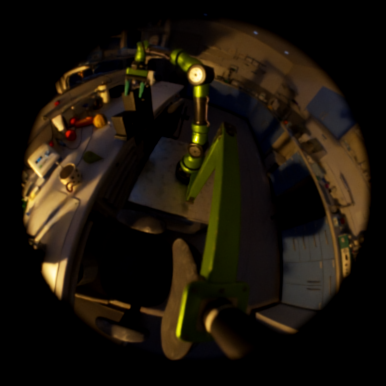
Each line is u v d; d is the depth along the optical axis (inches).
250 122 122.06
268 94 110.73
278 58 65.89
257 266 47.03
